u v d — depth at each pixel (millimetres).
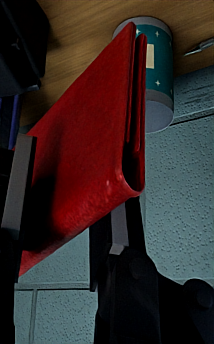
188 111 541
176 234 501
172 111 439
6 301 84
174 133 543
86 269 563
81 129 125
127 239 107
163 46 448
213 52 509
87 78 146
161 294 103
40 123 169
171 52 464
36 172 141
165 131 553
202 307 96
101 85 130
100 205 100
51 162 134
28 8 415
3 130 491
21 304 614
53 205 114
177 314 99
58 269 592
